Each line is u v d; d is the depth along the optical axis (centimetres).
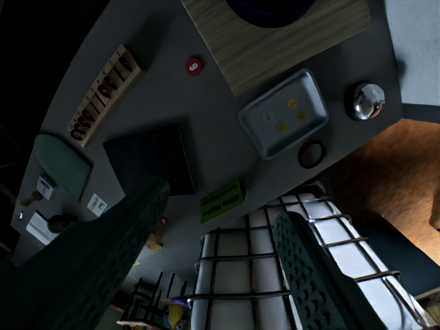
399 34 19.1
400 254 117.4
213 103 28.4
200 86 27.1
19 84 63.1
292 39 21.4
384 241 136.1
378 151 122.7
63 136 32.1
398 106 25.7
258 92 27.1
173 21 22.1
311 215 99.6
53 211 46.2
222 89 27.2
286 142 29.4
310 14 19.4
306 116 27.9
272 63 23.3
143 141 31.0
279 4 16.1
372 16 19.5
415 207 153.2
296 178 34.5
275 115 28.5
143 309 333.4
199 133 31.0
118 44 23.5
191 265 212.2
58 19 84.1
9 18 79.8
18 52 92.8
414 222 166.0
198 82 26.8
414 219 163.3
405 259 111.8
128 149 32.0
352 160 128.3
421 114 22.4
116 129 31.0
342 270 60.9
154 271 232.5
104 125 30.7
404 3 15.9
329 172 134.9
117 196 39.7
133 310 228.8
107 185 38.2
